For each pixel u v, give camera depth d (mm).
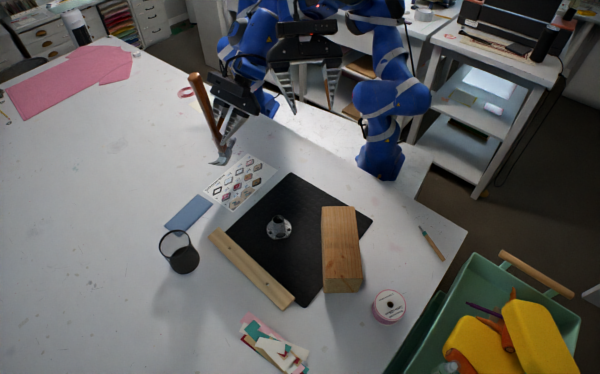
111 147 1146
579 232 1713
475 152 2037
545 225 1761
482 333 710
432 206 1896
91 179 1037
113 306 739
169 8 3876
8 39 2300
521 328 632
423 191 1977
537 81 1248
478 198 1923
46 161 1110
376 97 921
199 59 3266
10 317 711
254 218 908
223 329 704
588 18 2201
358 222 889
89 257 832
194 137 1163
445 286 1550
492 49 1395
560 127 2399
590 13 2222
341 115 2339
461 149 2059
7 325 697
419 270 787
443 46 1468
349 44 1905
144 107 1314
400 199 944
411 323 698
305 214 913
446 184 2010
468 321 739
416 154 1268
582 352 1276
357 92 941
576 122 2445
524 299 791
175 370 642
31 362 641
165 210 940
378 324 702
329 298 750
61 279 786
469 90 1878
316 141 1334
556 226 1751
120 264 819
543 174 2044
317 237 861
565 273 1545
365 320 710
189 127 1205
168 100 1340
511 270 1582
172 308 738
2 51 2308
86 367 639
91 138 1190
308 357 659
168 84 1433
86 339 681
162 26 3530
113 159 1101
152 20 3393
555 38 1209
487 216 1828
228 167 1053
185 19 4132
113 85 1463
